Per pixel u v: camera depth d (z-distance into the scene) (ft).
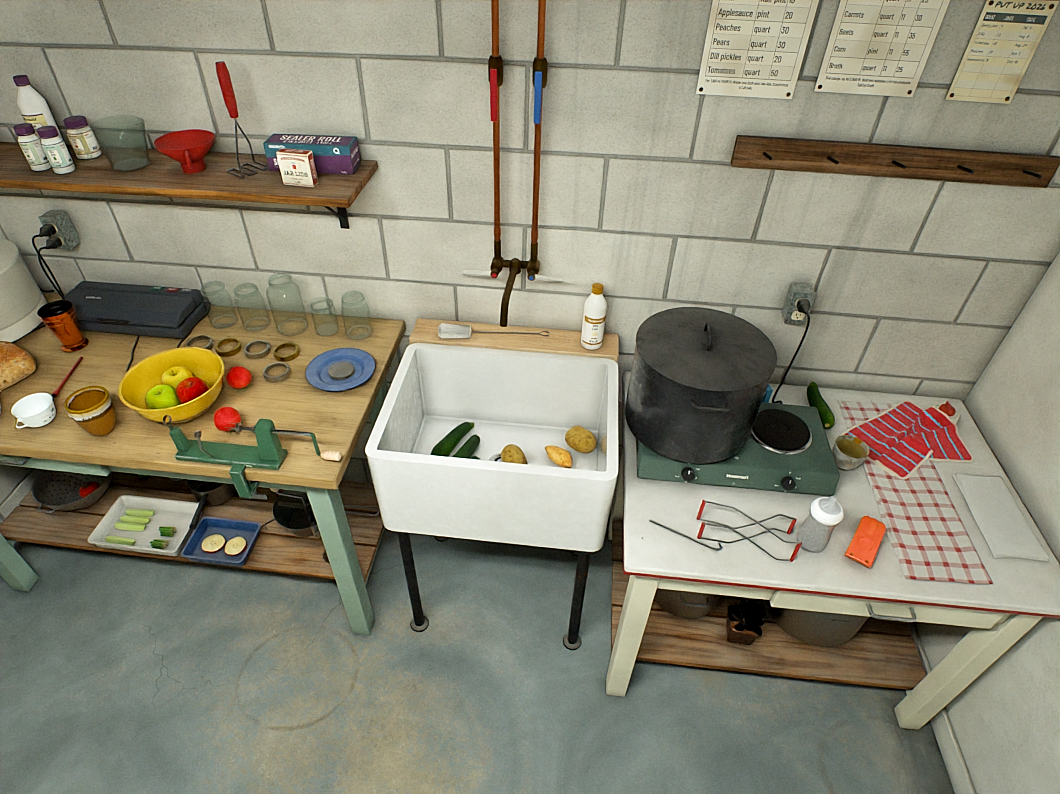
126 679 6.514
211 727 6.180
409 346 6.111
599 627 7.045
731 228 5.414
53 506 6.841
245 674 6.582
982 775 5.527
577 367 6.021
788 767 5.986
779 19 4.346
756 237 5.441
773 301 5.834
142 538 6.885
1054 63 4.323
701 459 5.095
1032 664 5.080
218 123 5.313
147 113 5.323
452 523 5.483
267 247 6.075
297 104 5.136
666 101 4.802
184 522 7.056
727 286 5.786
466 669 6.666
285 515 7.036
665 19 4.443
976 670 5.388
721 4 4.329
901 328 5.863
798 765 6.000
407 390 5.905
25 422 5.097
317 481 4.872
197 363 5.538
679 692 6.514
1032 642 5.104
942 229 5.196
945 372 6.126
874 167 4.866
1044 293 5.321
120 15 4.827
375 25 4.680
